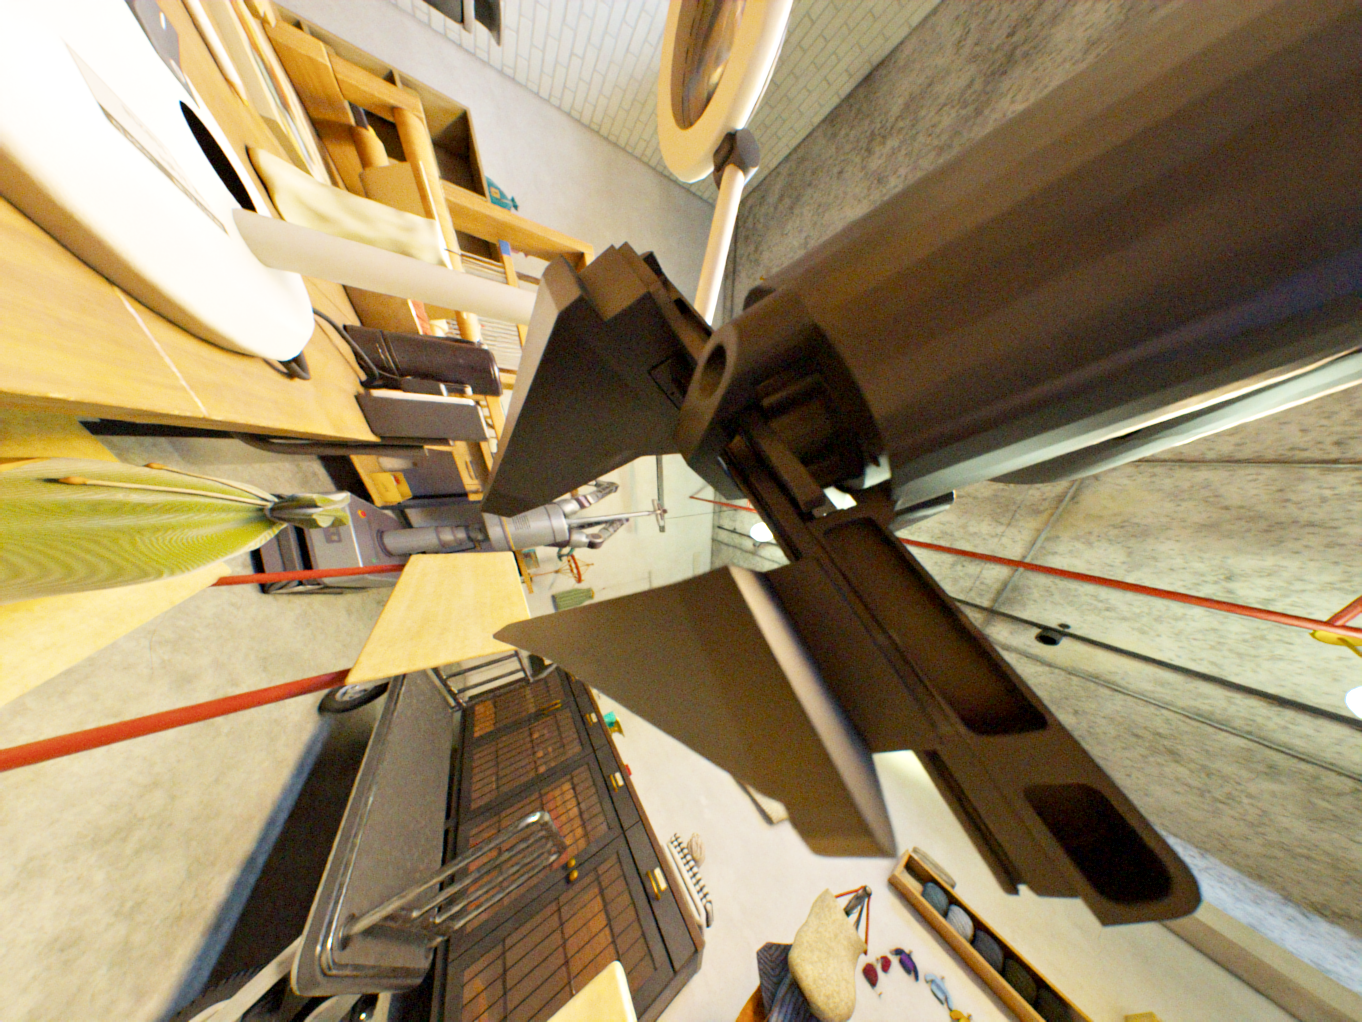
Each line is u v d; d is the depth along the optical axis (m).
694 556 4.303
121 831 0.578
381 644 0.326
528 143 1.898
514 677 3.068
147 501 0.240
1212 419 0.060
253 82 0.251
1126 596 1.468
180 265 0.099
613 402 0.072
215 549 0.271
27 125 0.071
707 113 0.218
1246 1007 1.246
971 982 1.300
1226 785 1.376
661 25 1.543
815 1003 0.967
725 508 3.926
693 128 0.231
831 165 1.993
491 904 0.921
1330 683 1.133
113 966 0.523
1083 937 1.425
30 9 0.069
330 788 1.069
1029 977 1.258
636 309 0.054
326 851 0.979
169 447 0.893
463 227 0.657
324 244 0.127
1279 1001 1.246
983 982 1.300
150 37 0.100
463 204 0.597
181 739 0.709
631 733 2.457
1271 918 1.371
